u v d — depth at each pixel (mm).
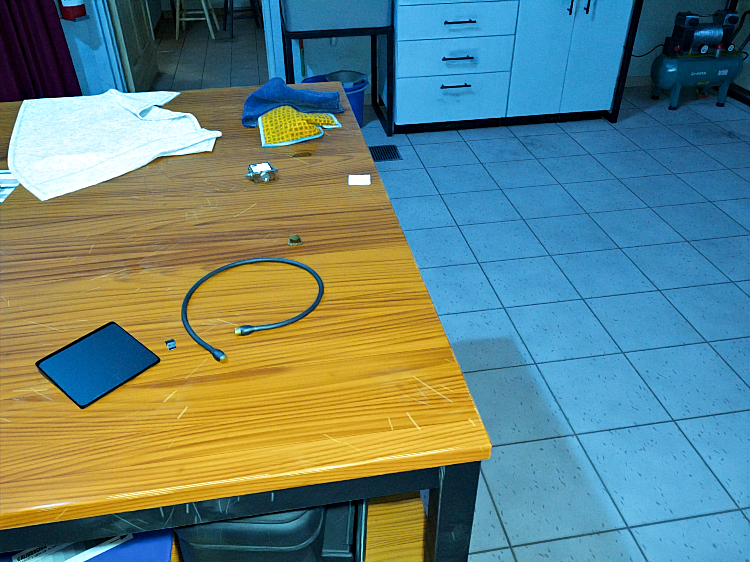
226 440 604
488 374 1995
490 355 2068
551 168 3225
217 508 592
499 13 3261
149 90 4307
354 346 714
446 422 620
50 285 819
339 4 3153
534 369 2011
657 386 1943
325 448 595
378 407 637
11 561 901
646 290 2353
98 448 598
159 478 569
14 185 1057
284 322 741
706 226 2731
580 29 3379
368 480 605
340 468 579
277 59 3773
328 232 921
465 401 642
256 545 685
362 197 1010
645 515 1576
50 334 738
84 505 551
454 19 3241
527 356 2062
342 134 1226
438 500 648
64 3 3255
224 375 678
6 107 1373
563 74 3506
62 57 3330
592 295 2331
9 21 3037
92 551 911
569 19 3339
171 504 569
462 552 704
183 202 1003
